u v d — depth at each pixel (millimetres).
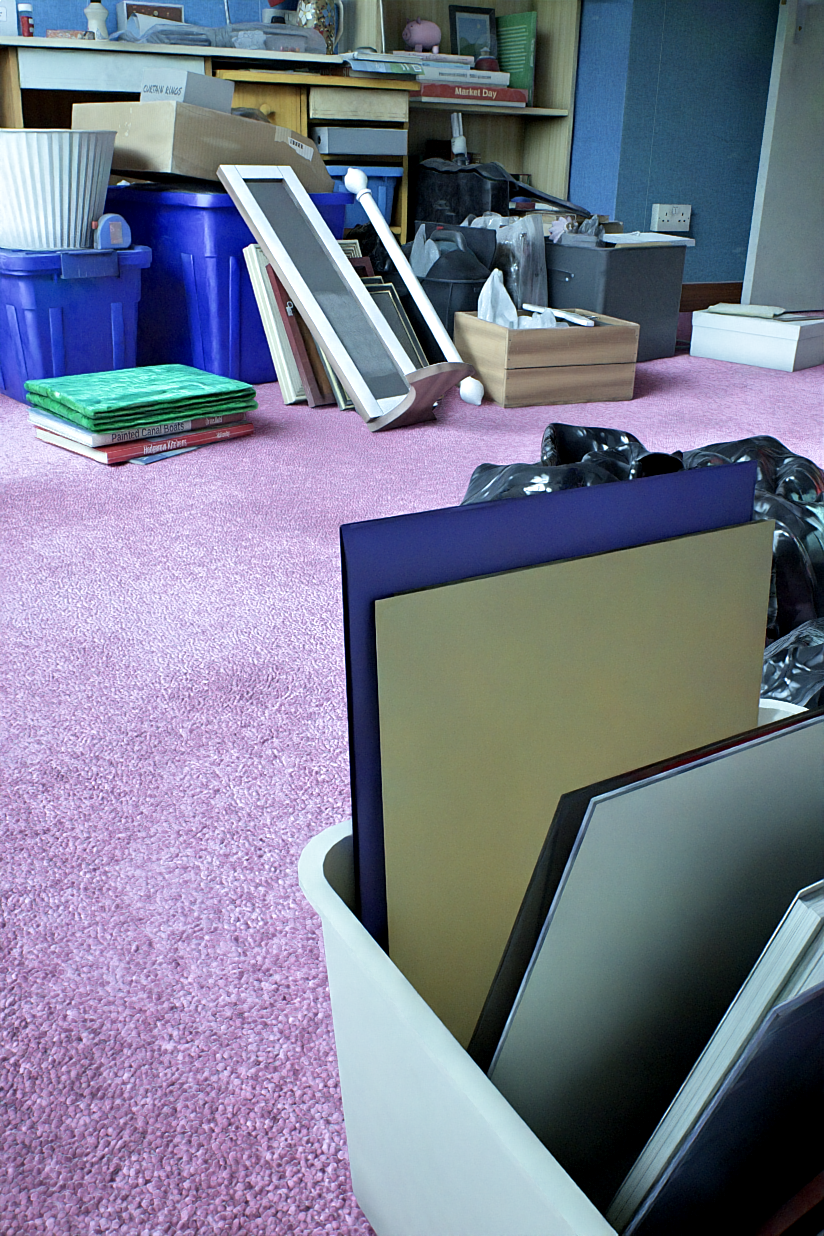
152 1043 636
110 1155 564
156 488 1666
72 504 1581
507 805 510
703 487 532
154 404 1795
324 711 1021
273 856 813
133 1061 625
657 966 400
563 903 323
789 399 2433
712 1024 486
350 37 3284
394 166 3106
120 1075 614
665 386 2526
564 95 3558
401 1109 439
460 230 2626
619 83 3364
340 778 915
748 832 365
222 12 3175
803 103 3512
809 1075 309
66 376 1935
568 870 312
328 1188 549
